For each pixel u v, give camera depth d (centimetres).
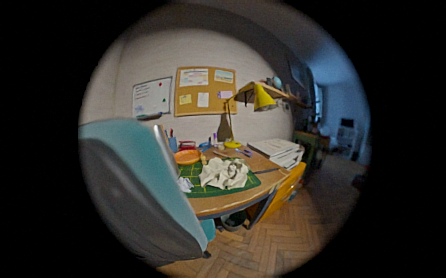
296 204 55.1
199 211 14.0
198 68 46.7
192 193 19.3
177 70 42.6
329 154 134.1
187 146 51.9
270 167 31.4
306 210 40.9
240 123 69.9
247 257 18.5
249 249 24.9
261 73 65.7
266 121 79.5
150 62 30.4
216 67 50.4
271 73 69.7
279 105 78.5
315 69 86.8
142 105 38.5
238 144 57.9
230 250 25.8
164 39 26.0
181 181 20.3
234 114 66.4
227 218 56.8
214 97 56.9
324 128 162.0
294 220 37.7
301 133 87.8
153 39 21.4
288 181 36.4
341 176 47.2
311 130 87.0
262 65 63.7
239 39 47.4
